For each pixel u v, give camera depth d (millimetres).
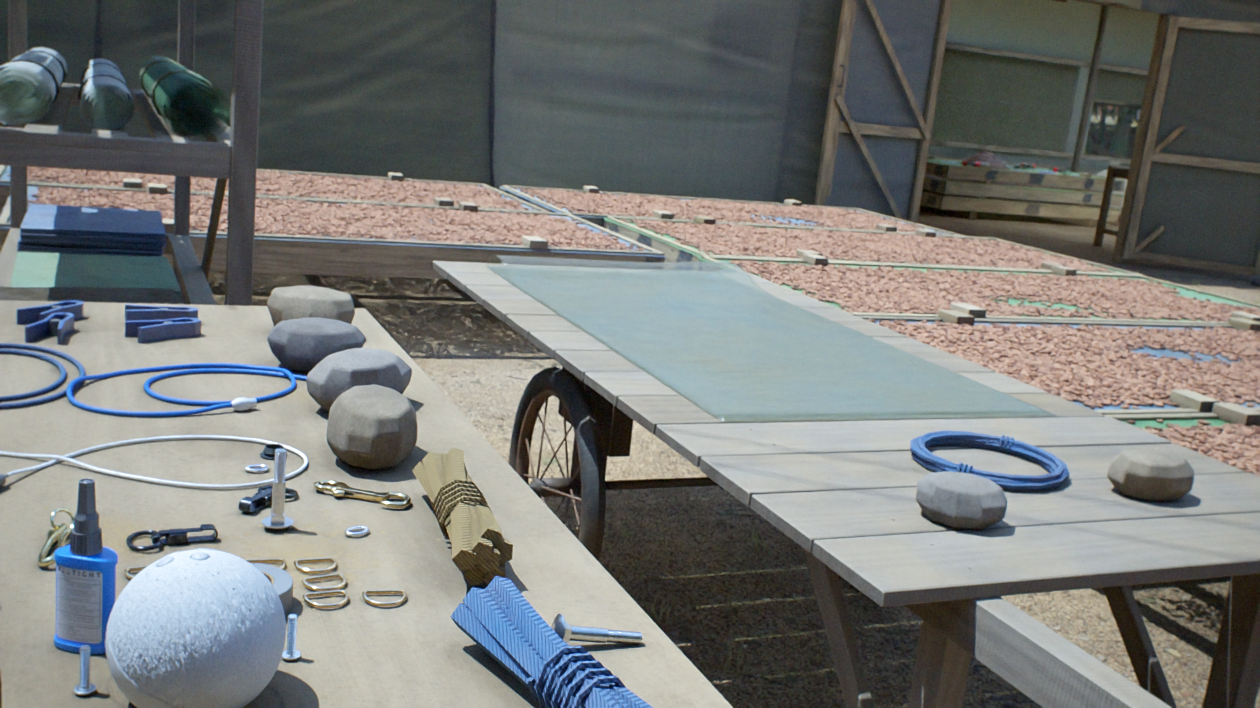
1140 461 1911
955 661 1660
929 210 14308
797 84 9298
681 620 2775
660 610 2762
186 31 3681
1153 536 1767
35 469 1053
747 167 9302
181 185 3782
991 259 6366
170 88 2324
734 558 3172
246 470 1106
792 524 1661
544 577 952
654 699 784
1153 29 15806
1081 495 1922
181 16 3666
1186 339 4507
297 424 1259
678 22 8798
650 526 3332
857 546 1603
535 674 745
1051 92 15448
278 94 7860
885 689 2554
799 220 7371
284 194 5898
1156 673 2080
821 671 2603
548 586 936
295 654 784
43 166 2133
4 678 726
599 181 8868
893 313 4477
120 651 676
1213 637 3001
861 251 6068
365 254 4785
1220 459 2883
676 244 5633
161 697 674
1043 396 2578
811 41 9256
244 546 949
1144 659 2100
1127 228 10853
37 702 705
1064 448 2189
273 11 7729
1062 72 15440
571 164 8751
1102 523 1800
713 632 2732
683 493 3626
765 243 6020
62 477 1048
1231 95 10396
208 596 682
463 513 956
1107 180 12147
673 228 6166
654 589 2927
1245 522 1879
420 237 5009
